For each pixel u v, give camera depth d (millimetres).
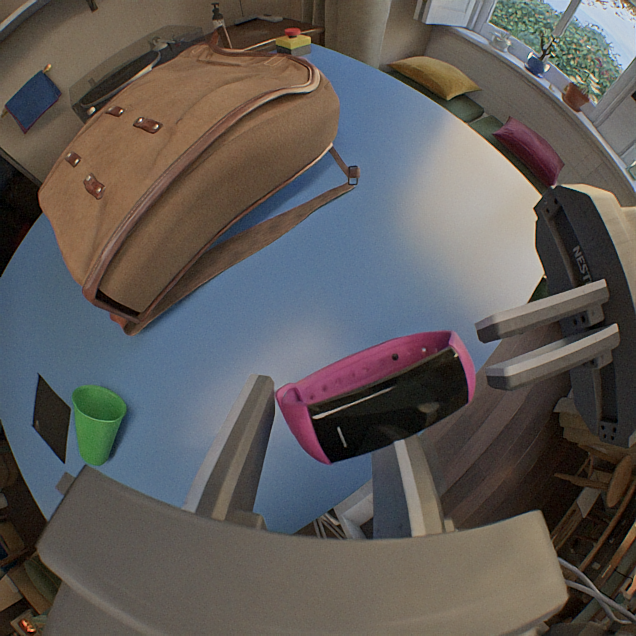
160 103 193
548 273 101
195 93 193
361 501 344
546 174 650
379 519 61
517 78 574
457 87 703
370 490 352
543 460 962
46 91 281
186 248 252
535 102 601
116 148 185
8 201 385
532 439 990
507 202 368
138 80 226
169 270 250
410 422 64
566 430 925
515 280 339
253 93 195
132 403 302
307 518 278
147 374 310
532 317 71
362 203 358
